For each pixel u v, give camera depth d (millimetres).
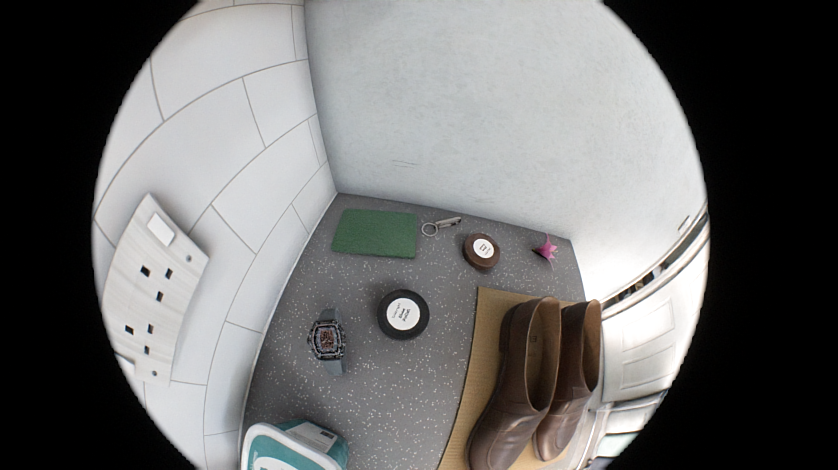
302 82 186
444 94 202
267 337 211
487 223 362
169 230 61
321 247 315
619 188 188
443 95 203
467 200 347
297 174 254
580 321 167
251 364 174
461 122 229
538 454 77
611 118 113
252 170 165
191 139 74
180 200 80
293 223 272
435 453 124
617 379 412
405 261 305
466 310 256
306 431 113
